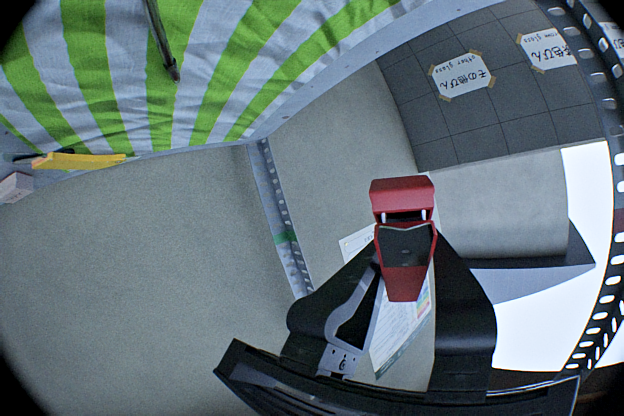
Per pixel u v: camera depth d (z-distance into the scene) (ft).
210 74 0.427
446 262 0.246
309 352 0.218
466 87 1.823
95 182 0.696
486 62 1.503
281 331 1.230
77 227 0.607
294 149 1.492
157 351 0.736
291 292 1.327
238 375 0.234
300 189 1.481
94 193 0.690
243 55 0.397
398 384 2.031
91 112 0.310
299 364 0.209
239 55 0.392
